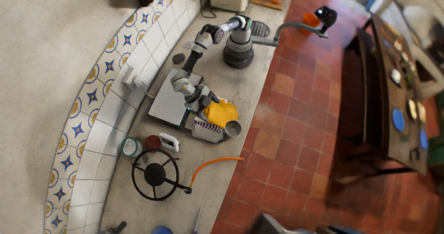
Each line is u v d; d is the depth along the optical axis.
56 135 0.389
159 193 0.777
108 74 0.563
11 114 0.193
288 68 1.984
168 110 0.826
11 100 0.185
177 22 0.887
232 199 1.621
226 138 0.849
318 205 1.601
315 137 1.781
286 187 1.652
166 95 0.846
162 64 0.962
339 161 1.718
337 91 1.932
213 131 0.825
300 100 1.883
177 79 0.516
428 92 1.770
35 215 0.287
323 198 1.619
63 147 0.427
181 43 0.989
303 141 1.769
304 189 1.646
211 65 0.947
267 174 1.684
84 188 0.573
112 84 0.611
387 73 1.168
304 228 1.542
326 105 1.878
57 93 0.355
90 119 0.543
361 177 1.669
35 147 0.301
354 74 2.017
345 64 2.051
